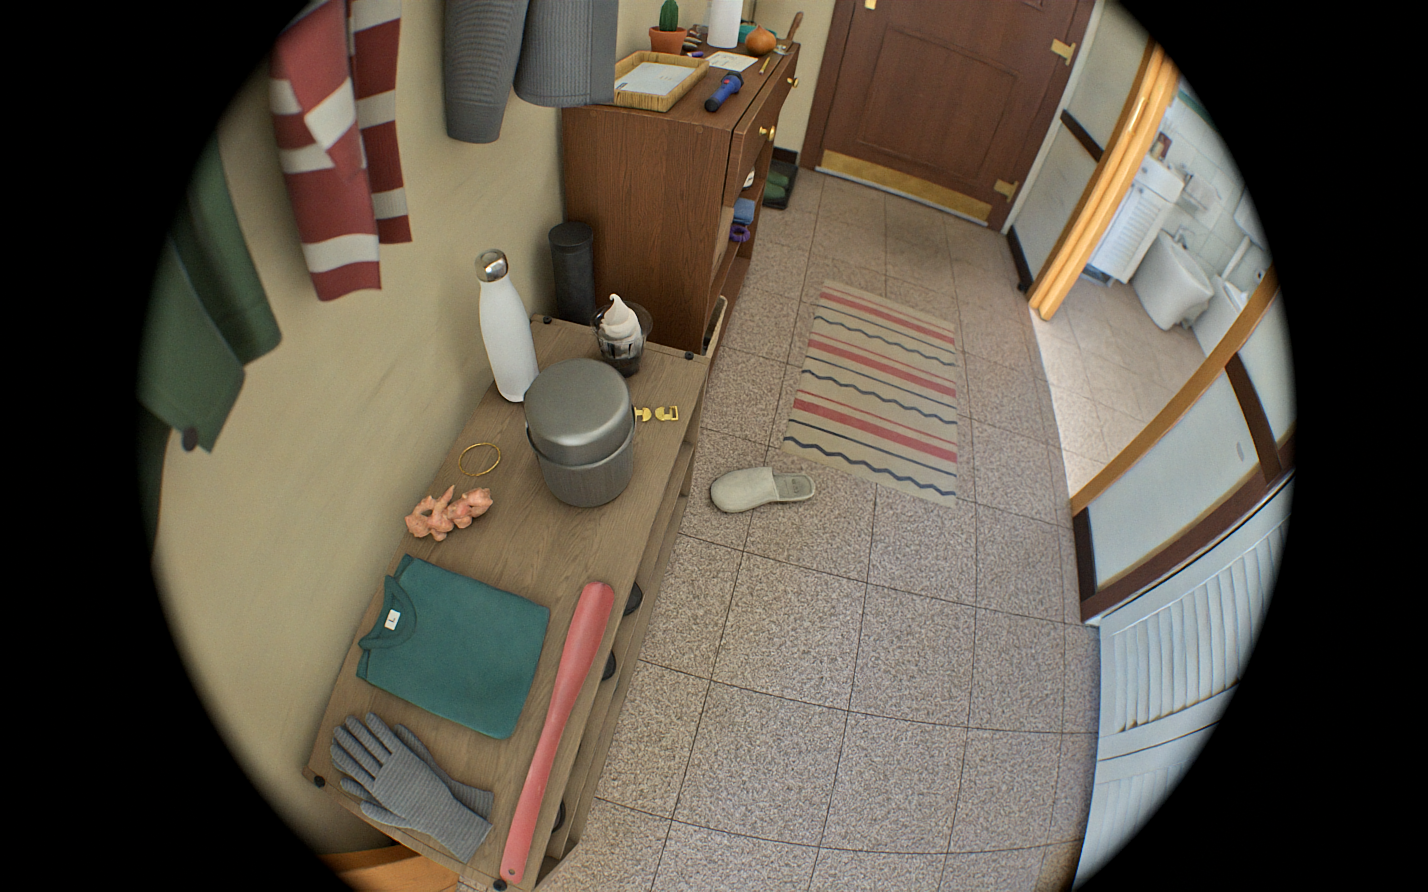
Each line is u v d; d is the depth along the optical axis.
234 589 0.340
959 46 1.689
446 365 0.690
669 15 0.841
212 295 0.233
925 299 1.875
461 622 0.568
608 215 0.891
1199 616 0.730
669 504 0.977
